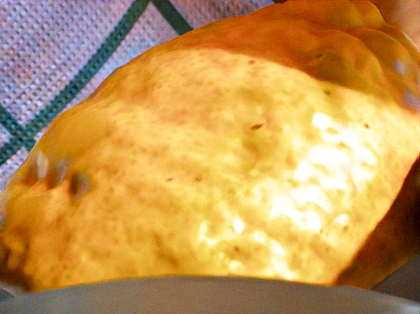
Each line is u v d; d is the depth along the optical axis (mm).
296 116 163
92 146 167
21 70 228
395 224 166
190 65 172
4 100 230
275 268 155
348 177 162
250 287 51
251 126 163
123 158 161
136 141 162
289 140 161
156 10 219
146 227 155
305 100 165
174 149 159
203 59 173
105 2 221
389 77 180
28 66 227
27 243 163
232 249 154
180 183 157
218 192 156
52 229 161
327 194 160
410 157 172
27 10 223
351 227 161
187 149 160
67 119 177
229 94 165
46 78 228
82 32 223
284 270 155
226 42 177
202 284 51
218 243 154
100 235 157
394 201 167
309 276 157
